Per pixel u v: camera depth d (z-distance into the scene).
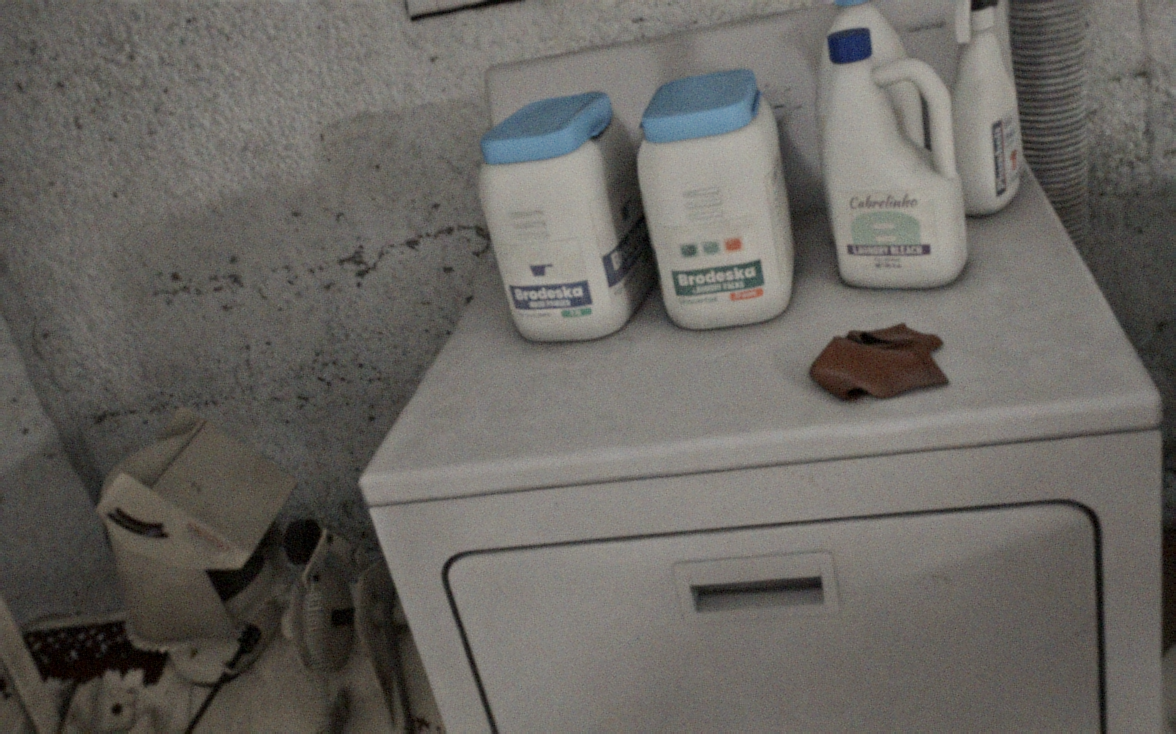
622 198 1.207
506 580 1.072
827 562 1.011
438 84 1.933
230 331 2.192
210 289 2.167
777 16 1.438
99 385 2.288
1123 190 1.870
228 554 1.592
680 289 1.149
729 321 1.157
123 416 2.317
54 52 1.989
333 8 1.893
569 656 1.105
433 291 2.100
